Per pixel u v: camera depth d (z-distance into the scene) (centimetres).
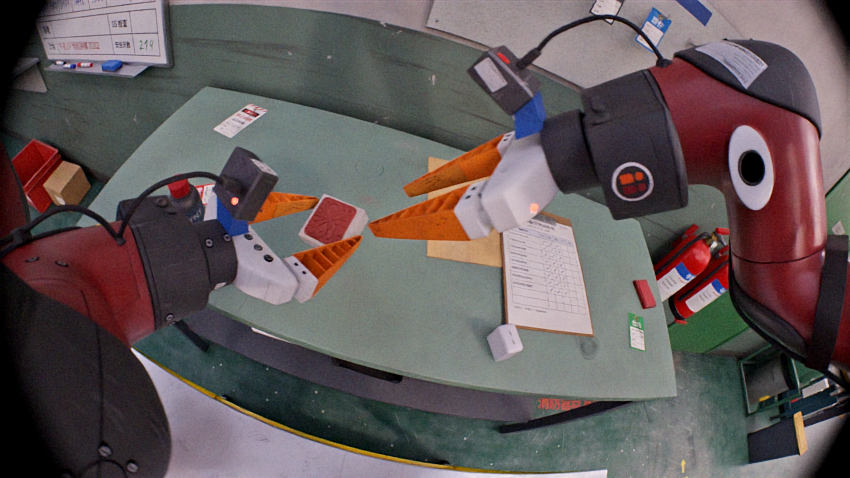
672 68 13.5
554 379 52.5
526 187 19.1
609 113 15.5
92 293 7.4
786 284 10.1
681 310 111.1
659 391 55.6
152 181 51.3
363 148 75.7
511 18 57.6
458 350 51.8
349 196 65.3
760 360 192.7
